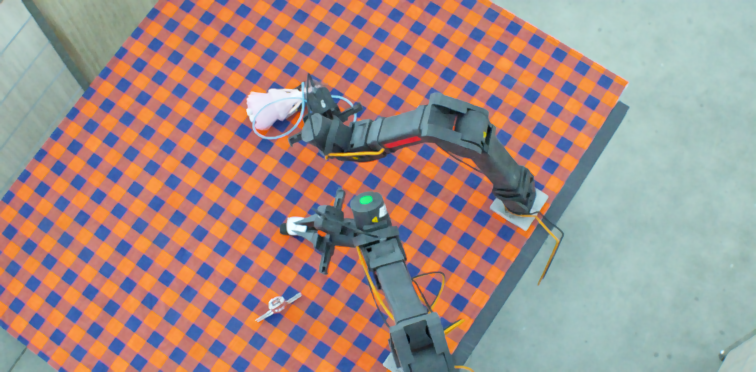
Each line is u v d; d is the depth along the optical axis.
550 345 2.985
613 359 2.967
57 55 2.797
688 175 3.136
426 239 2.306
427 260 2.291
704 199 3.111
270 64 2.447
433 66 2.436
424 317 1.824
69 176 2.371
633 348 2.976
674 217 3.096
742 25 3.292
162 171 2.369
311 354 2.232
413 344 1.844
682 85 3.230
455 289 2.270
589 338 2.989
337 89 2.423
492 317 2.251
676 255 3.059
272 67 2.444
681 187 3.125
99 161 2.381
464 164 2.359
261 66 2.446
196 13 2.494
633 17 3.307
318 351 2.233
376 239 2.025
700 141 3.170
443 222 2.317
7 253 2.315
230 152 2.380
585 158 2.360
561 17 3.311
